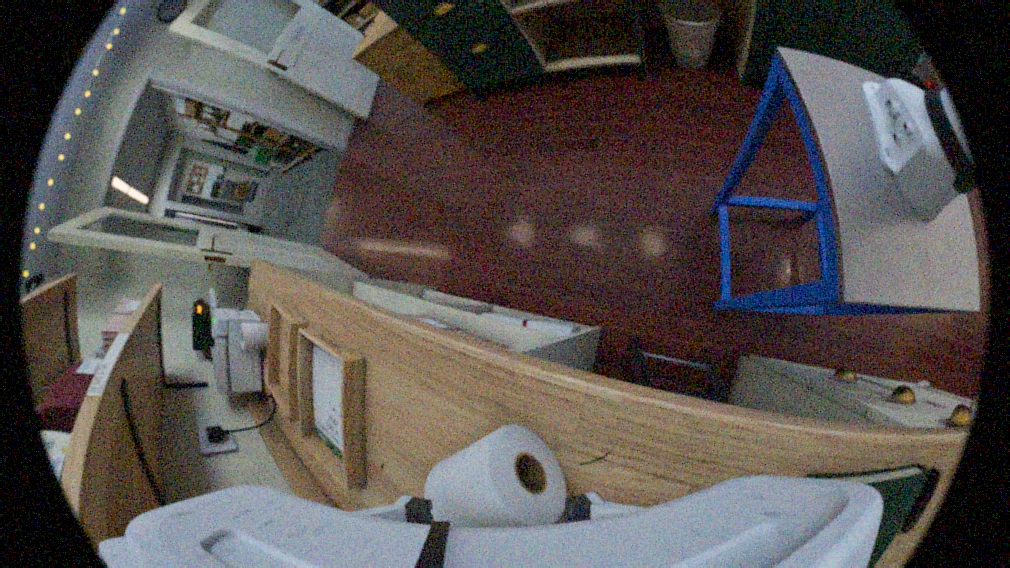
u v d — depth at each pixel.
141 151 1.126
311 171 2.604
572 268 1.087
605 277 1.020
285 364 0.404
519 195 1.227
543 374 0.179
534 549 0.053
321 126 1.902
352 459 0.258
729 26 0.634
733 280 0.783
